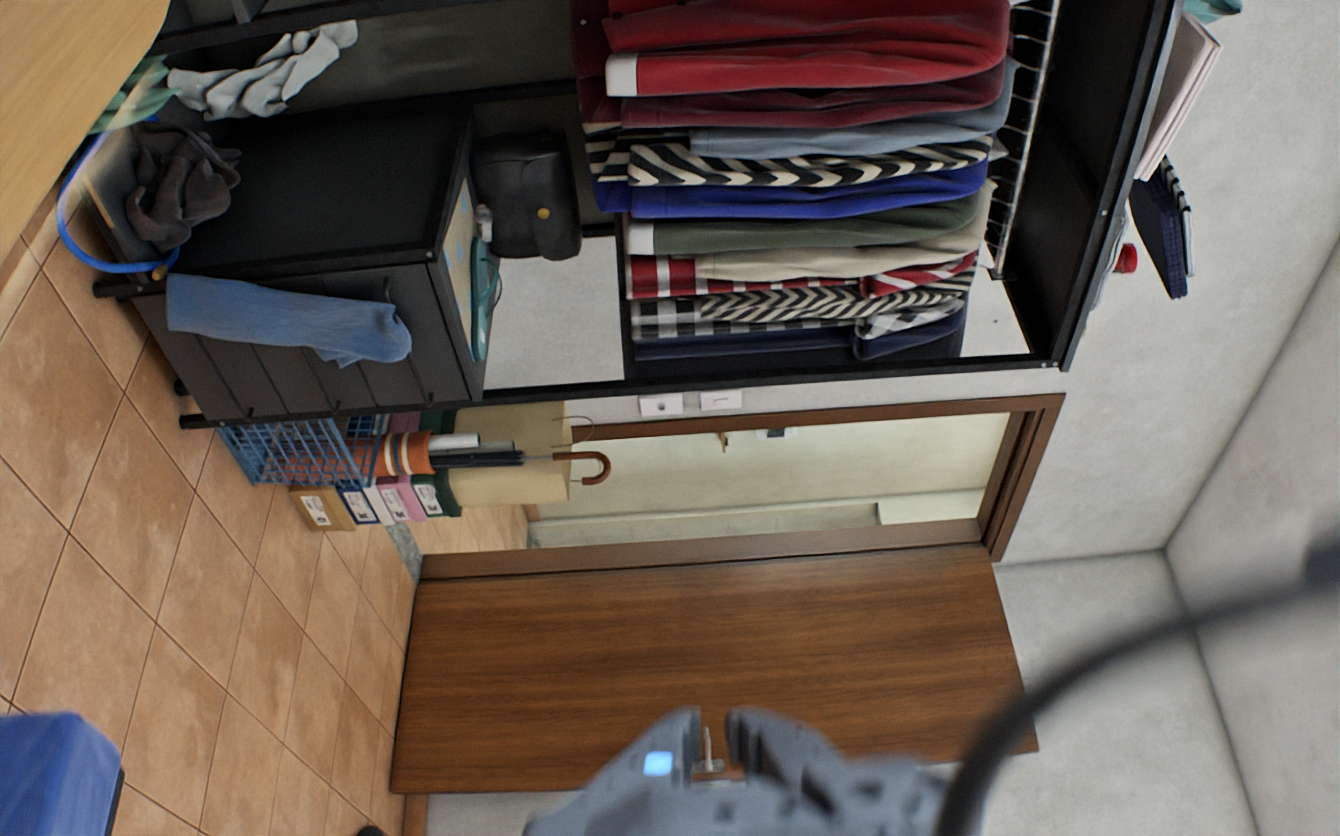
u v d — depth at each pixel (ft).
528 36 5.790
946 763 9.365
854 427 16.971
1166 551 11.269
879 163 4.781
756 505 18.766
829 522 19.365
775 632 10.444
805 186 5.133
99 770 0.916
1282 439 8.546
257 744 6.701
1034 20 5.672
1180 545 10.881
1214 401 9.071
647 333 5.816
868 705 9.776
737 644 10.376
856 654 10.190
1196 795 9.328
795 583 10.852
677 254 5.469
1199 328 8.216
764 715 0.629
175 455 5.947
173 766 5.487
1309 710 8.099
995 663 9.977
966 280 5.633
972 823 0.177
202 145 4.886
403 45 5.773
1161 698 10.107
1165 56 4.138
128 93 4.289
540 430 8.118
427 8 3.916
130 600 5.254
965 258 5.500
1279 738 8.626
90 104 1.152
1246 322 8.165
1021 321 6.148
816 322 5.821
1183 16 4.284
